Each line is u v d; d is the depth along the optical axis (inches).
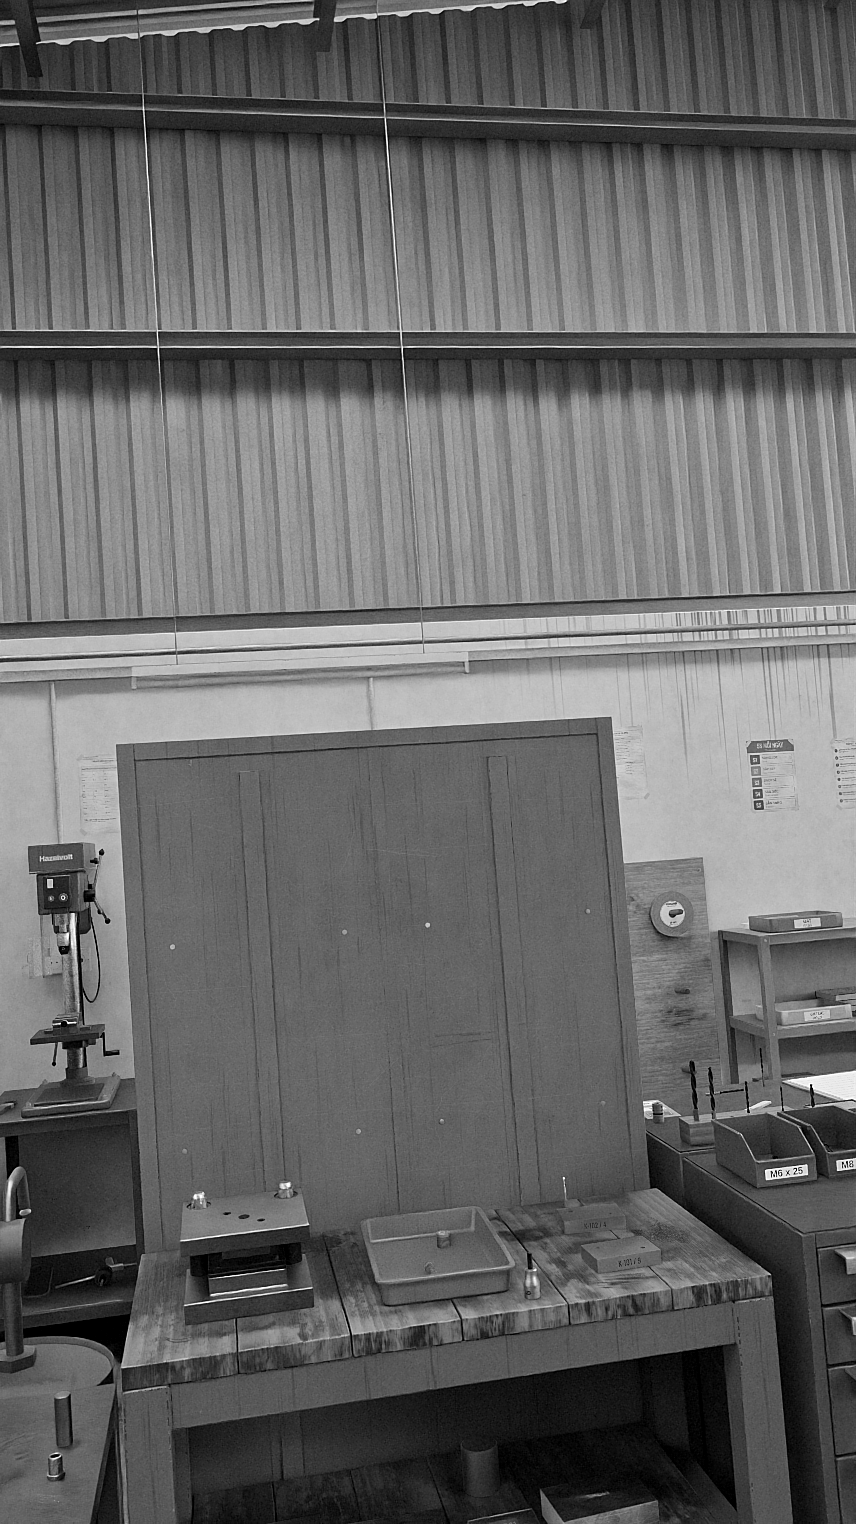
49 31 194.46
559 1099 86.59
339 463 198.11
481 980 86.24
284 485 195.47
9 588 186.90
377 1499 77.18
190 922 83.06
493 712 193.00
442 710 191.60
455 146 204.55
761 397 210.96
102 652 181.07
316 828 85.00
